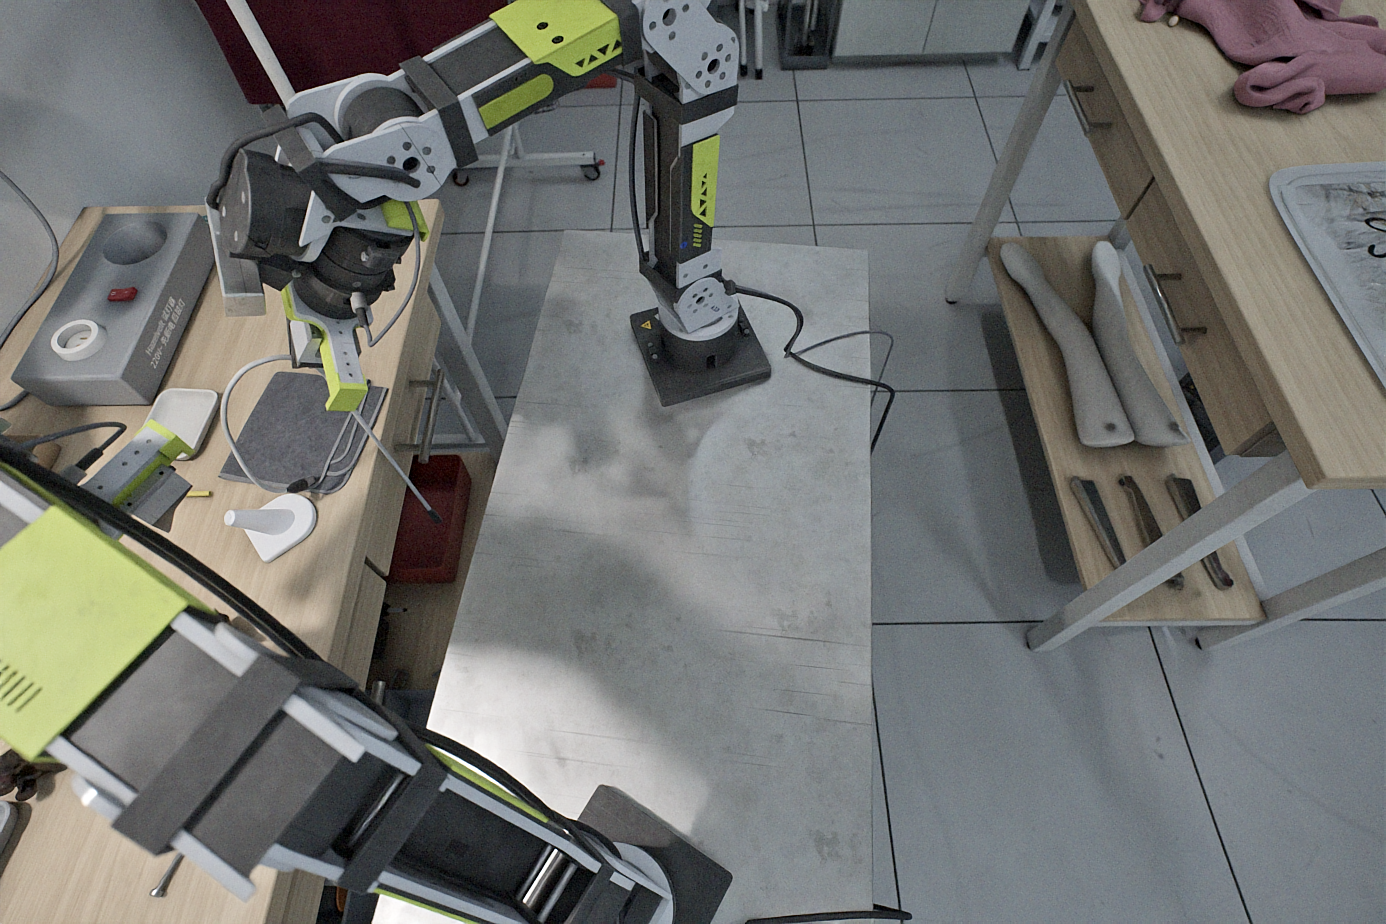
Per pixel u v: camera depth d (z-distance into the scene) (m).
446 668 0.725
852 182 2.216
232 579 0.714
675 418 0.866
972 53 2.492
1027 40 2.416
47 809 0.615
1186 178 0.966
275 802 0.267
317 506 0.752
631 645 0.733
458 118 0.473
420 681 1.280
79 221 0.977
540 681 0.717
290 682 0.281
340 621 0.697
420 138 0.465
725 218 2.150
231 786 0.267
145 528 0.372
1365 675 1.459
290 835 0.305
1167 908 1.270
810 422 0.859
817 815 0.651
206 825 0.261
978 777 1.380
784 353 0.911
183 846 0.257
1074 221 2.115
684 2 0.502
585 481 0.827
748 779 0.668
